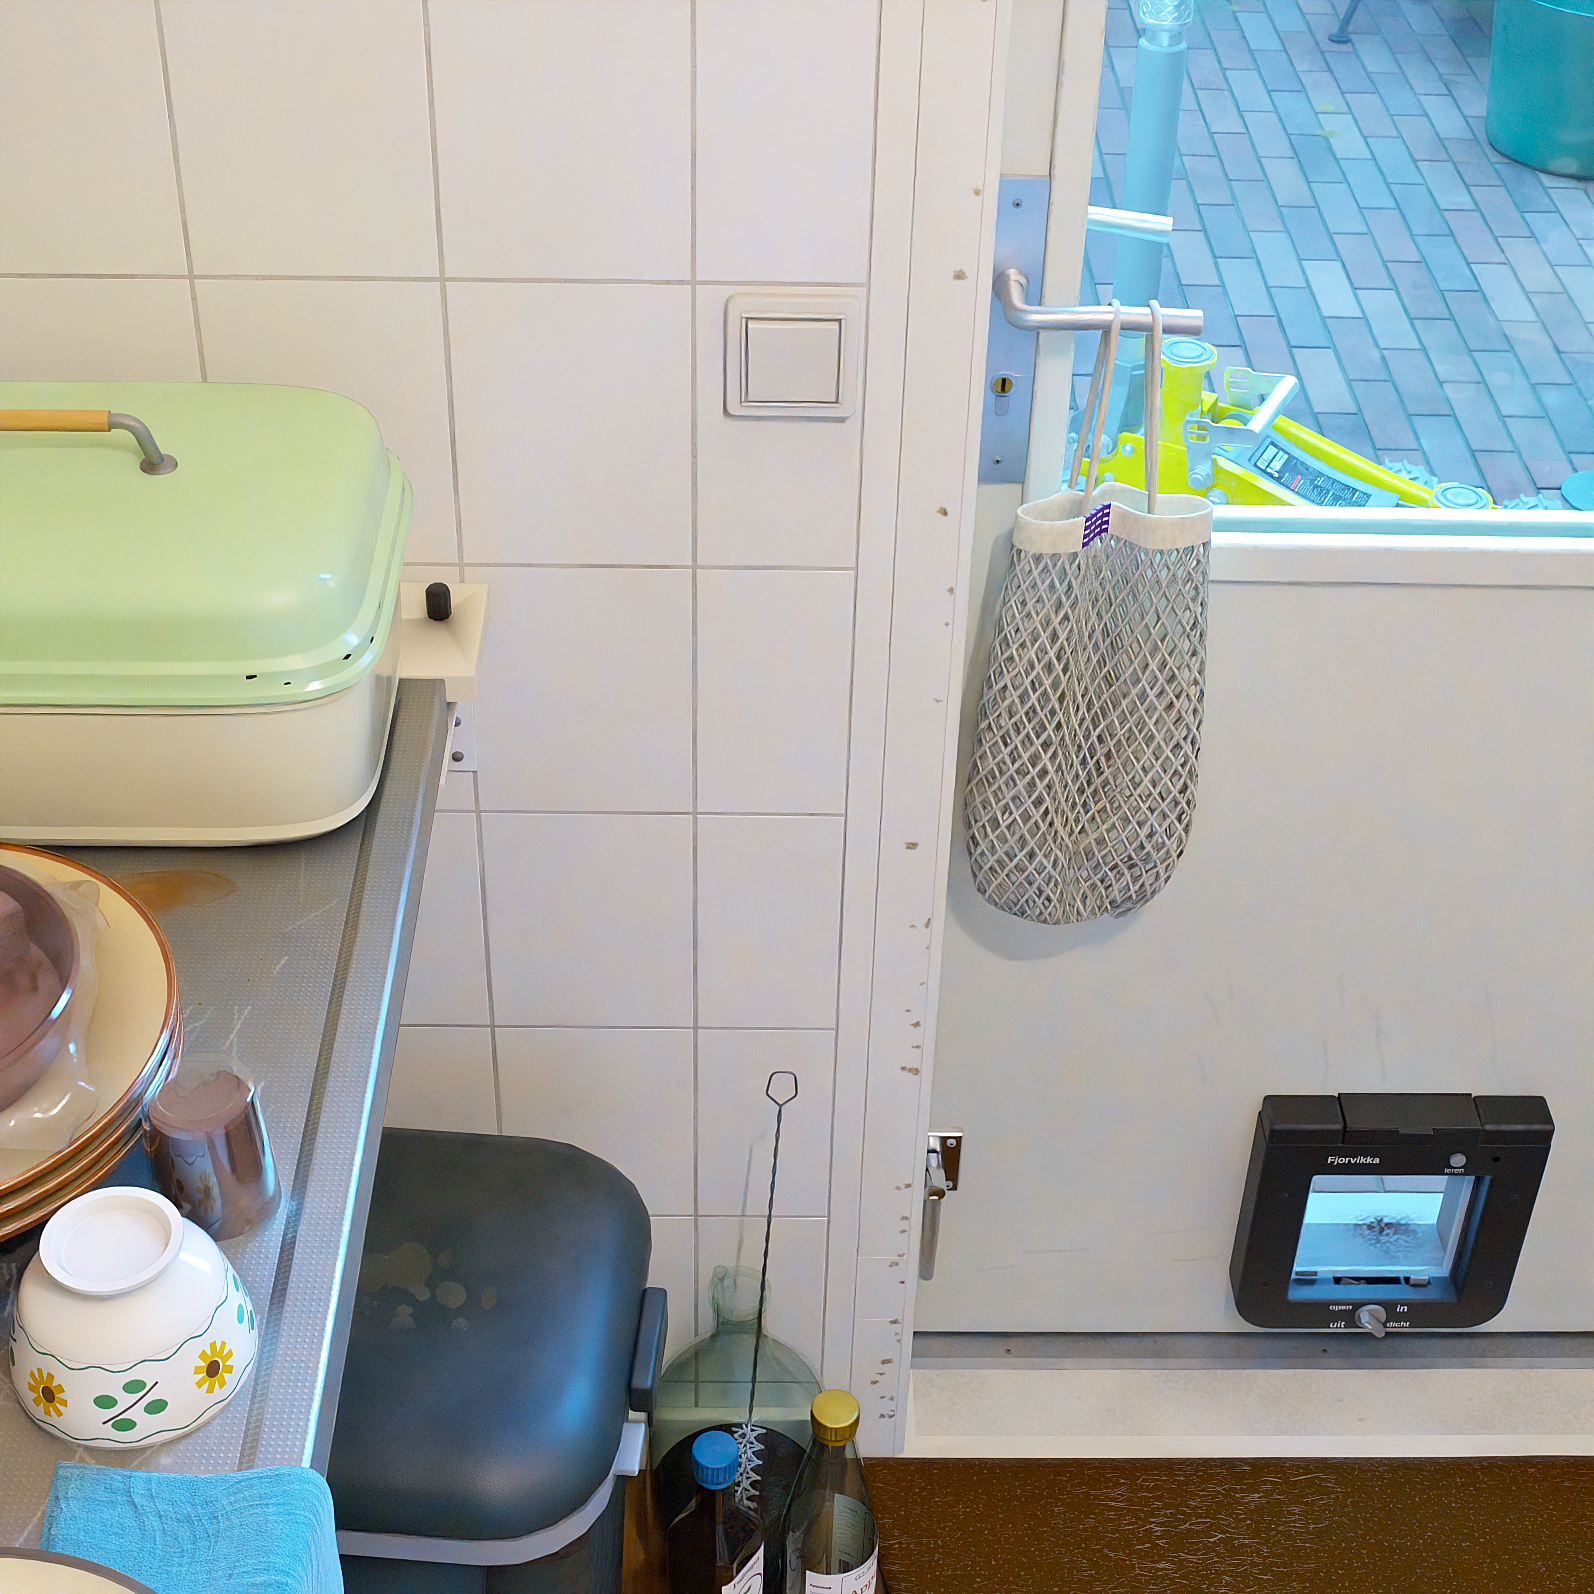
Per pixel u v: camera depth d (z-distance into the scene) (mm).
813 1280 2039
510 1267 1693
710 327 1527
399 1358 1628
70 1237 1086
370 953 1338
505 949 1823
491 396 1553
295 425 1431
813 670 1680
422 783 1459
